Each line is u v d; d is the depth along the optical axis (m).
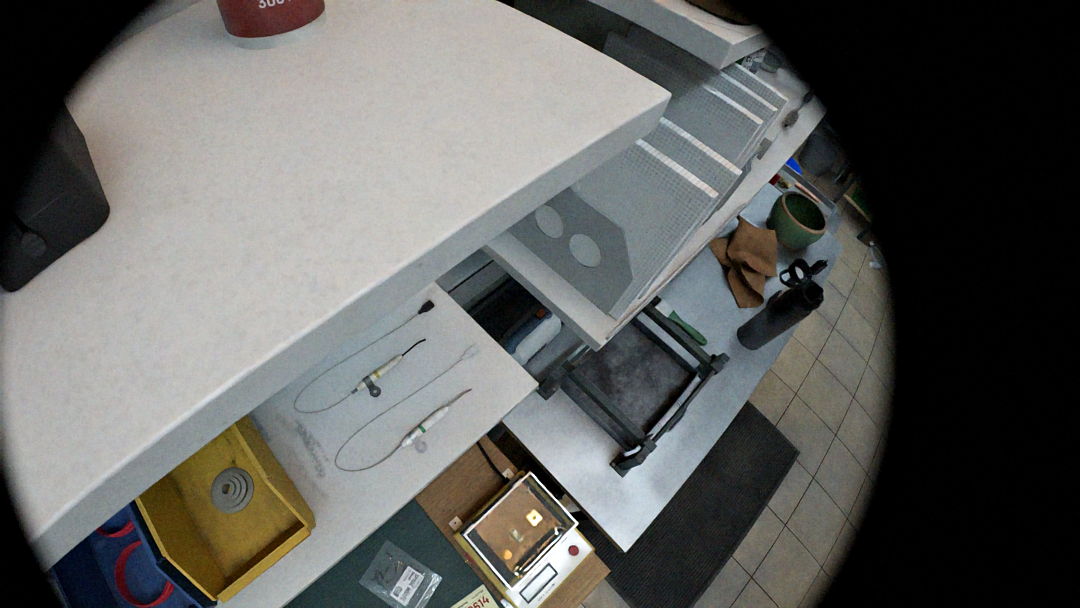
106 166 0.133
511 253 0.512
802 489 1.603
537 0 0.375
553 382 0.834
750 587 1.443
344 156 0.132
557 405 0.894
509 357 0.451
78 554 0.328
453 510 0.791
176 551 0.308
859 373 1.844
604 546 1.528
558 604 0.718
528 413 0.886
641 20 0.212
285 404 0.426
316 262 0.113
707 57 0.197
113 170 0.132
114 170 0.132
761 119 0.360
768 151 0.621
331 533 0.373
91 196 0.112
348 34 0.168
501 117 0.141
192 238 0.117
